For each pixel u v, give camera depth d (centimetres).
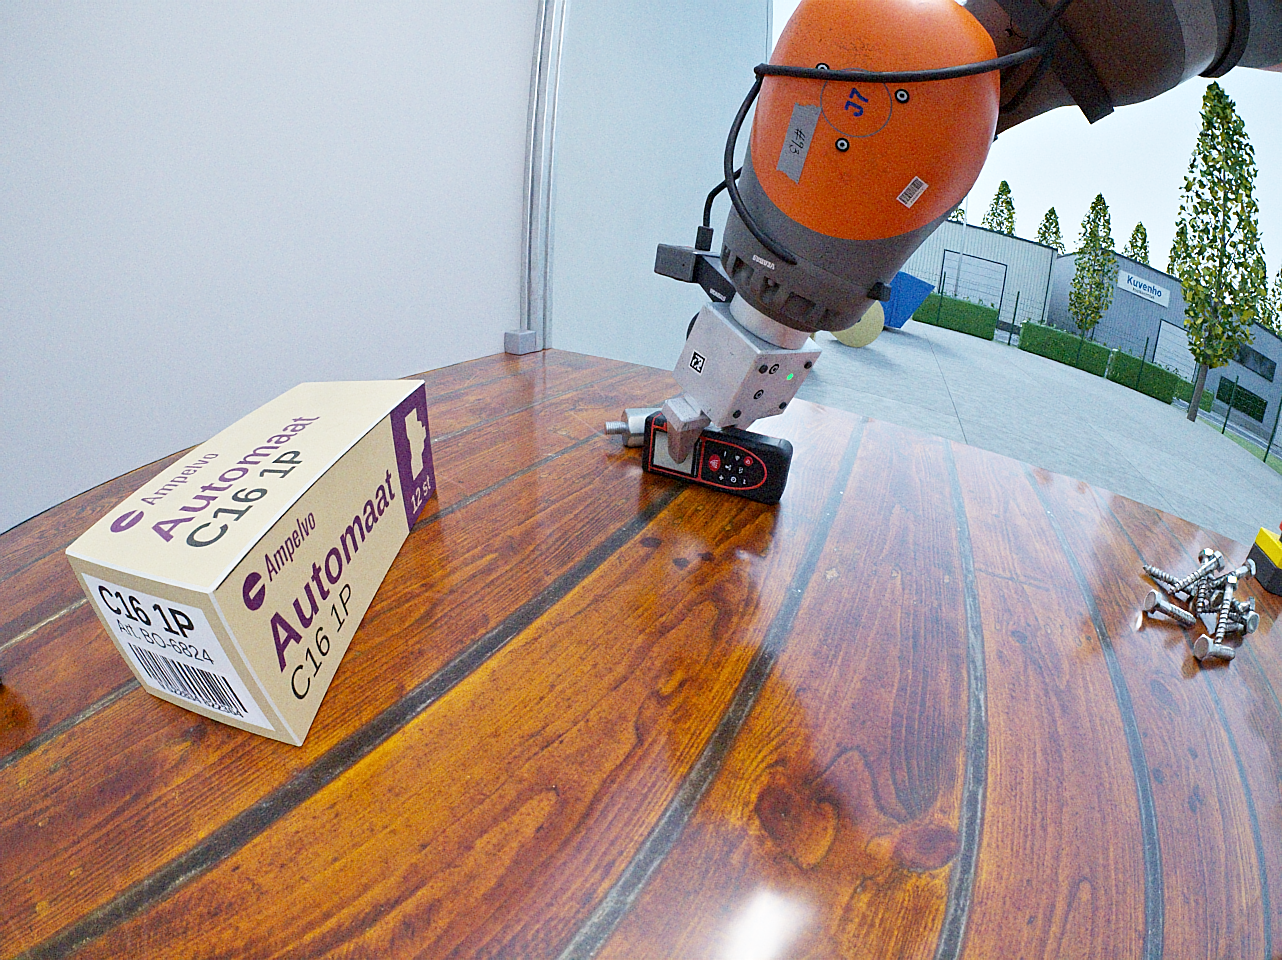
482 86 53.8
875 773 14.6
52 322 19.1
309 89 34.2
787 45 15.6
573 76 79.9
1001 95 17.0
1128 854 7.0
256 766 12.1
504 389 57.4
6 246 11.7
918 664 19.9
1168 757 10.0
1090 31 7.9
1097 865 7.5
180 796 9.3
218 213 32.0
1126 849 7.3
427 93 47.3
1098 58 8.8
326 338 49.0
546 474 37.1
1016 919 7.2
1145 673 15.6
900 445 48.5
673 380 65.5
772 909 10.1
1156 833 7.0
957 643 21.0
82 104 12.9
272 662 12.8
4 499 16.3
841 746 16.0
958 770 14.0
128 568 9.7
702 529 31.2
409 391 27.8
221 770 11.2
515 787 14.2
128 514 12.2
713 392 29.4
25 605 12.3
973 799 12.5
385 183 48.4
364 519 21.7
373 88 40.8
